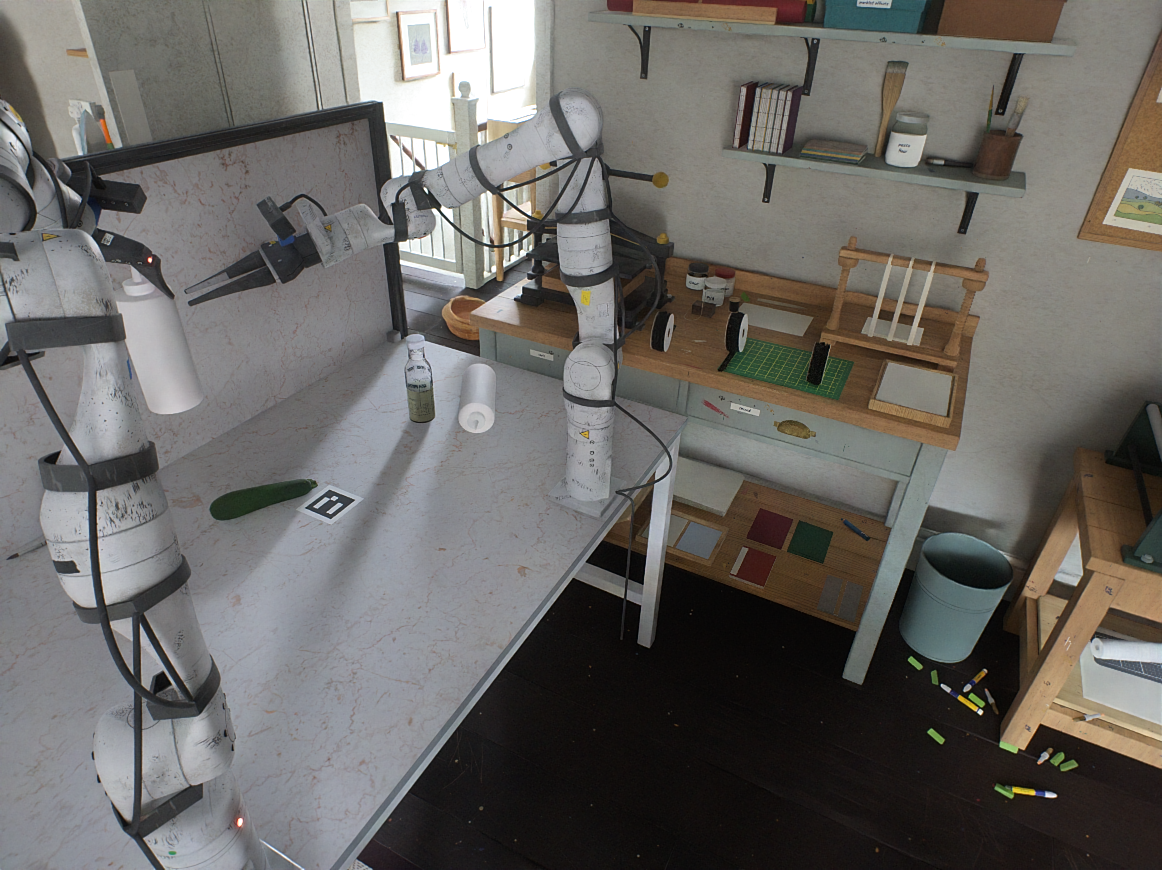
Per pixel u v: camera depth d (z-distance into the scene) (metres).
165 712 0.651
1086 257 1.879
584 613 2.312
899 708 2.051
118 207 0.953
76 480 0.577
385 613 1.227
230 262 1.555
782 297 2.250
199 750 0.660
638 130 2.256
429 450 1.632
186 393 1.169
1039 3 1.555
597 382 1.317
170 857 0.712
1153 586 1.592
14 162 0.685
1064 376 2.035
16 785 0.959
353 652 1.157
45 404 0.549
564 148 1.121
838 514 2.452
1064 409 2.075
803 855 1.704
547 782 1.836
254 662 1.135
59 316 0.555
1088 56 1.692
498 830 1.731
